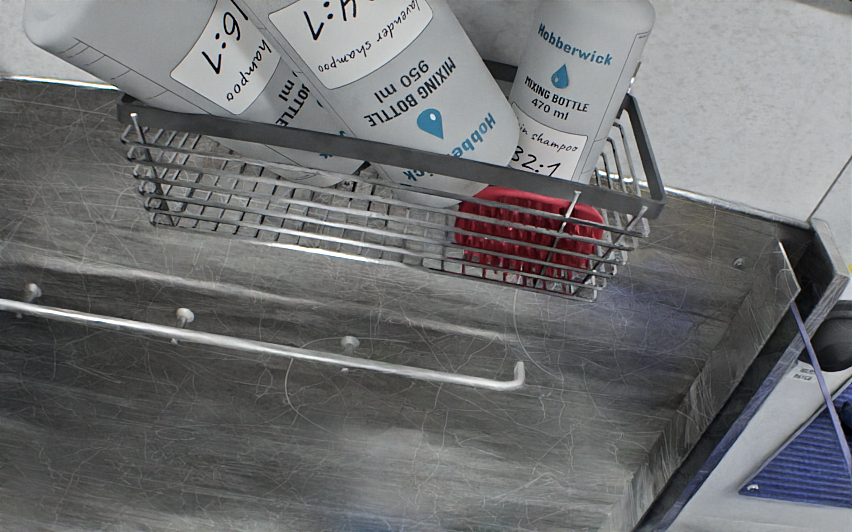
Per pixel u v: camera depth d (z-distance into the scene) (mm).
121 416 751
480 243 445
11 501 890
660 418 739
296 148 371
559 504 853
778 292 566
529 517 874
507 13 441
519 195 415
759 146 511
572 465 797
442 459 792
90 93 482
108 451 798
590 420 742
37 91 478
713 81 471
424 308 636
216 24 319
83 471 830
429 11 335
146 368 695
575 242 442
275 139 367
